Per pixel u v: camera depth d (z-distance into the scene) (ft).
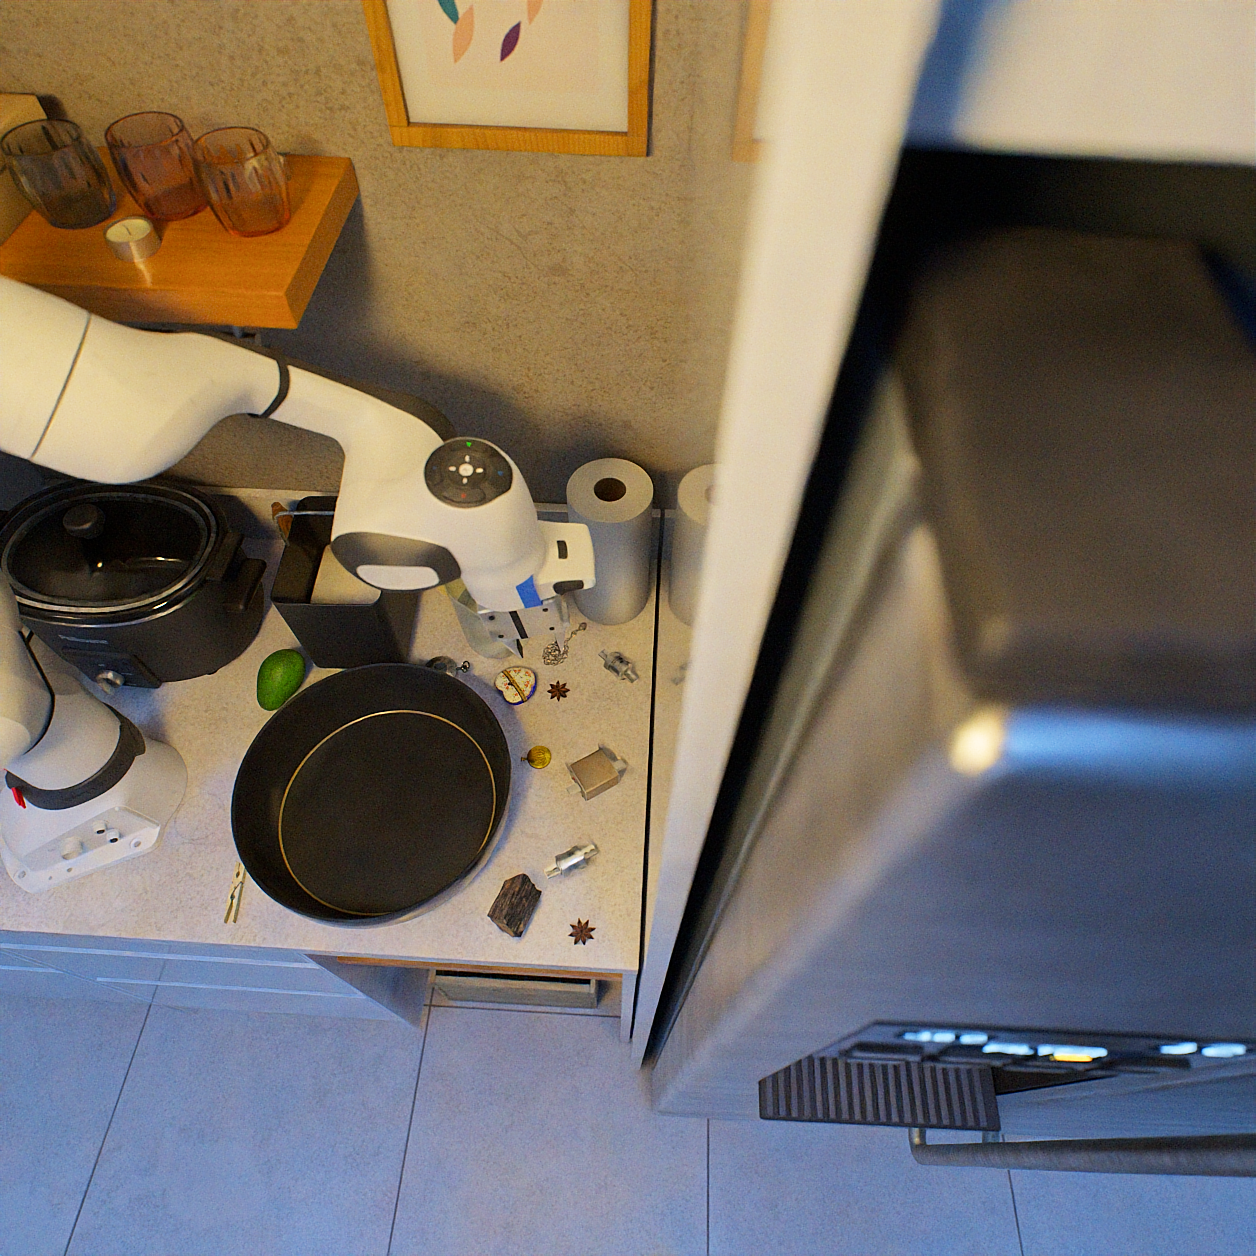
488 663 3.792
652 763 3.059
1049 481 0.543
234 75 2.393
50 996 5.208
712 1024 1.882
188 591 3.236
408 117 2.434
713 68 1.196
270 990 4.503
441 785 3.439
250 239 2.307
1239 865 0.665
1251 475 0.552
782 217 0.506
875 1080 2.670
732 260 0.684
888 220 0.858
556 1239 4.979
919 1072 2.691
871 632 0.745
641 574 3.703
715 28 1.200
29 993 5.140
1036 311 0.647
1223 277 0.821
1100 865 0.680
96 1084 5.369
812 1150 5.271
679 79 2.349
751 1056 2.008
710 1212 5.074
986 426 0.571
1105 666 0.491
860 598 0.822
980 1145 2.877
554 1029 5.633
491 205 2.695
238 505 3.953
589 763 3.425
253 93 2.433
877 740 0.707
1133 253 0.697
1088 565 0.504
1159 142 0.548
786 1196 5.130
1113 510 0.530
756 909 1.326
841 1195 5.139
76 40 2.333
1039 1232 5.055
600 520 3.302
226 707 3.631
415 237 2.803
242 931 3.105
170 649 3.406
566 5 2.179
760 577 0.817
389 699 3.600
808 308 0.559
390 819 3.351
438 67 2.321
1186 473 0.551
